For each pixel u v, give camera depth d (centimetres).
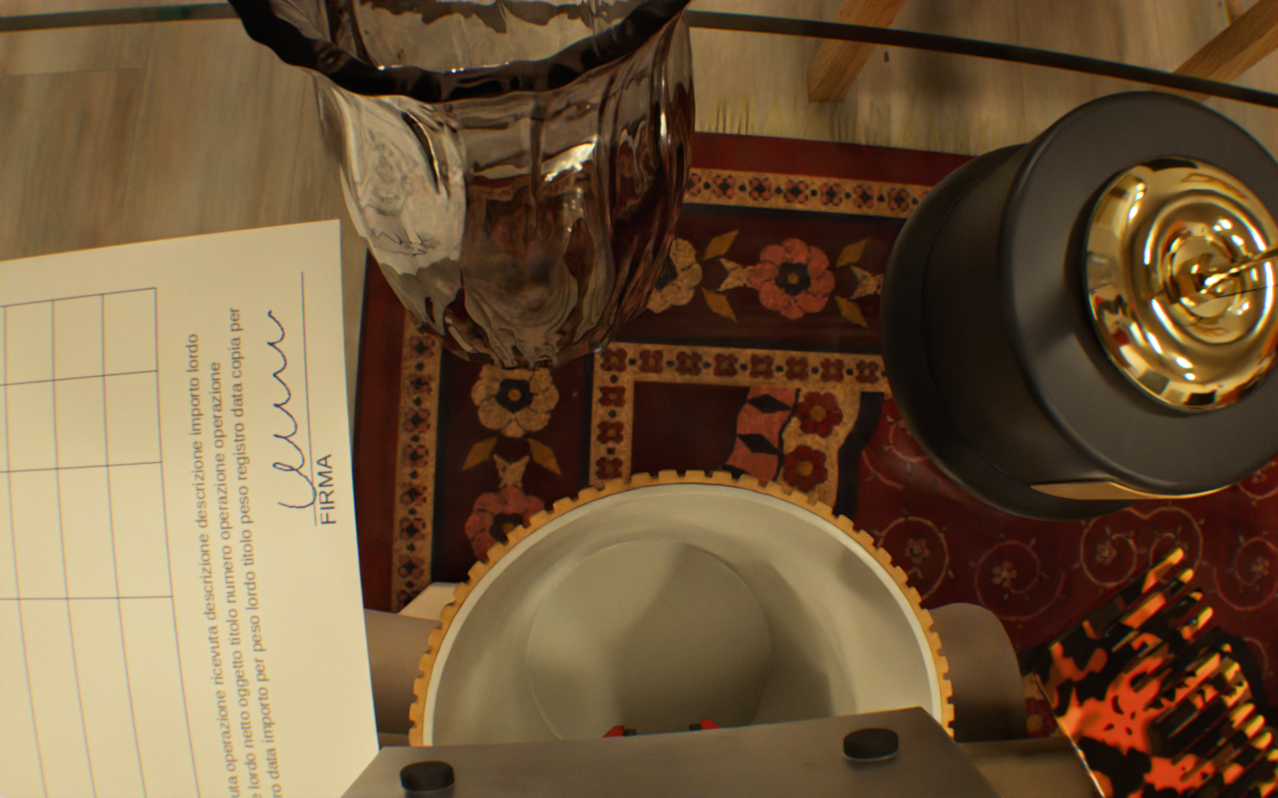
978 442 29.1
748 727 12.8
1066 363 23.9
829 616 24.9
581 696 30.2
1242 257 22.0
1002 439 27.4
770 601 29.4
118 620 29.7
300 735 29.7
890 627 21.3
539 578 26.0
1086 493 27.0
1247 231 23.1
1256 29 89.9
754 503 20.4
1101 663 31.1
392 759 12.3
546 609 30.3
